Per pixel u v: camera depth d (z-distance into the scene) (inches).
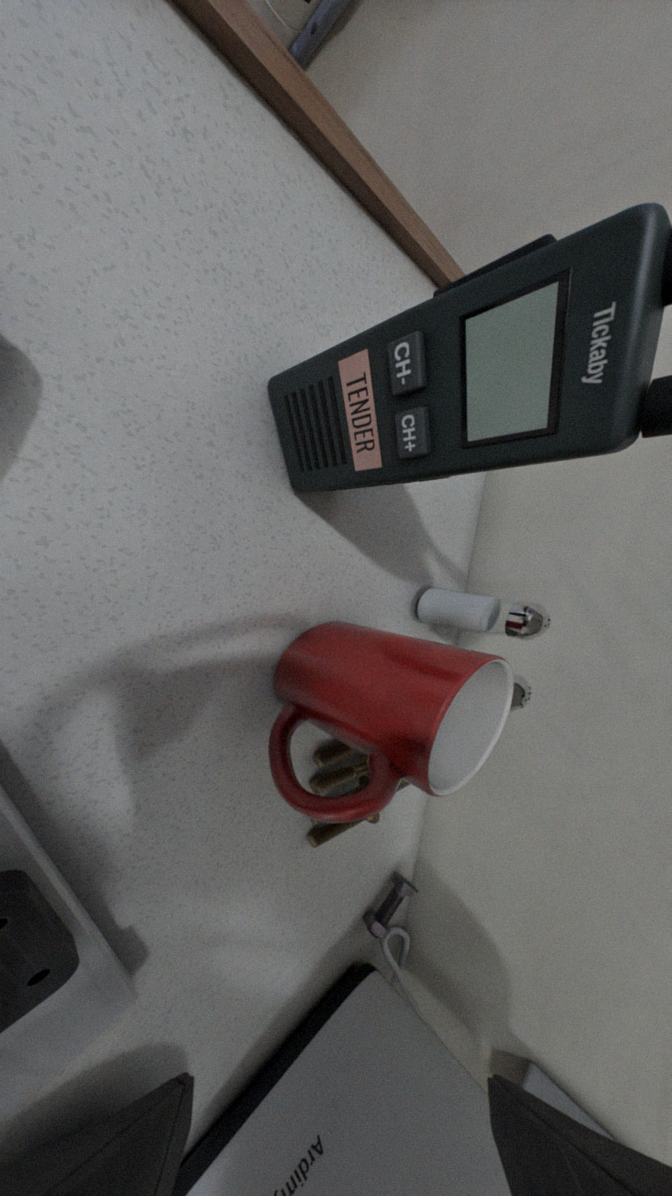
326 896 11.06
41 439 4.27
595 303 3.03
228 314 5.40
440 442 4.46
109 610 5.17
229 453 5.88
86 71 3.87
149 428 5.01
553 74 10.07
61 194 3.94
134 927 6.62
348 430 5.29
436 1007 15.57
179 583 5.78
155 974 7.19
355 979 12.75
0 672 4.48
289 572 7.28
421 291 8.11
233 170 5.03
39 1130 6.20
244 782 7.69
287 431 6.13
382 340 4.35
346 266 6.62
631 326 2.97
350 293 6.81
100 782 5.62
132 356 4.70
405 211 6.89
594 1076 11.42
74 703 5.13
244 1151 9.02
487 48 11.18
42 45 3.62
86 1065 6.56
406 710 5.21
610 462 9.89
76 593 4.85
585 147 9.72
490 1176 8.85
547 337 3.30
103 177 4.14
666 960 9.92
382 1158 8.99
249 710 7.35
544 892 12.03
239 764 7.49
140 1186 2.20
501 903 13.12
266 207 5.44
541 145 10.40
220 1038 9.04
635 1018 10.53
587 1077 11.57
